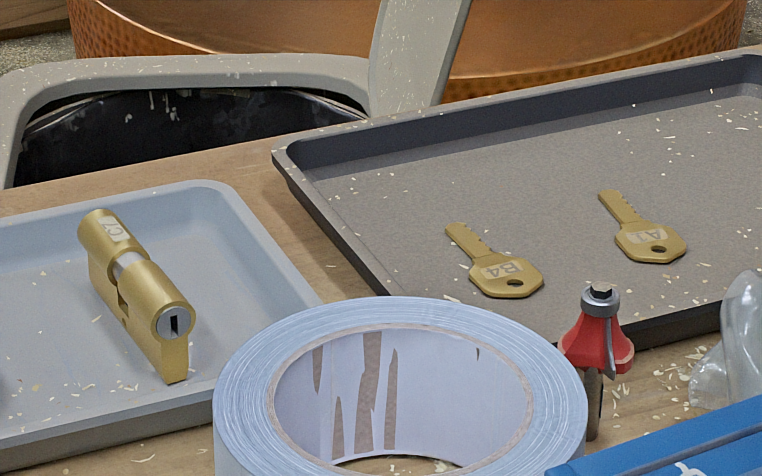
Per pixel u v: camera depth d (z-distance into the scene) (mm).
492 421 598
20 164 1501
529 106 811
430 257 729
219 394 565
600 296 604
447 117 796
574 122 821
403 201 766
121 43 2133
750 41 3020
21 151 1500
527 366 580
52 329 681
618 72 831
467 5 1236
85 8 2187
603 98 825
